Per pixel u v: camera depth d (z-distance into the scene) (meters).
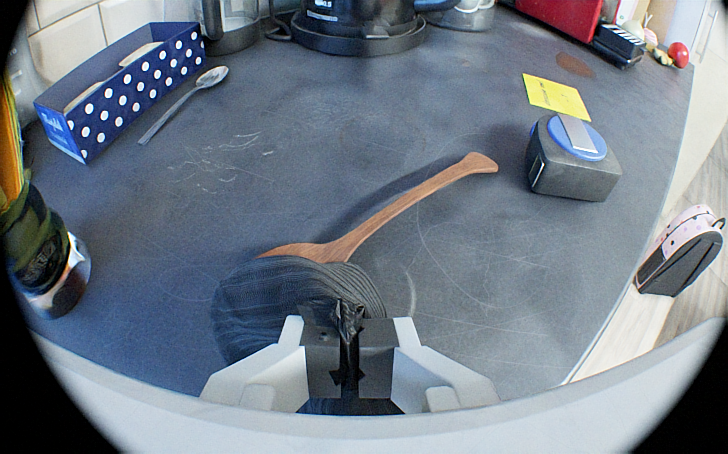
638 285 1.096
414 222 0.207
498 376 0.135
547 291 0.171
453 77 0.356
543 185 0.219
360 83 0.330
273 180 0.225
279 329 0.100
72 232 0.168
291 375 0.065
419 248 0.193
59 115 0.185
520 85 0.360
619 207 0.224
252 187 0.219
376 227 0.180
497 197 0.226
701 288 1.052
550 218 0.214
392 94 0.318
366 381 0.072
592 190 0.214
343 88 0.321
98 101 0.217
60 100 0.237
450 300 0.168
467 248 0.194
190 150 0.242
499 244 0.197
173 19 0.392
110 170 0.218
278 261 0.104
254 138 0.257
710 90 0.981
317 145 0.255
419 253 0.190
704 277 1.098
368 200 0.218
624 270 0.179
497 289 0.173
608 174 0.203
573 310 0.161
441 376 0.058
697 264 0.888
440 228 0.204
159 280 0.158
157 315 0.142
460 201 0.222
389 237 0.197
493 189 0.232
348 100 0.305
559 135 0.222
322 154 0.248
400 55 0.389
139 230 0.181
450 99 0.320
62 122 0.190
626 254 0.189
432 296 0.170
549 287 0.173
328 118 0.282
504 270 0.183
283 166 0.236
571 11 0.500
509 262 0.187
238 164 0.234
